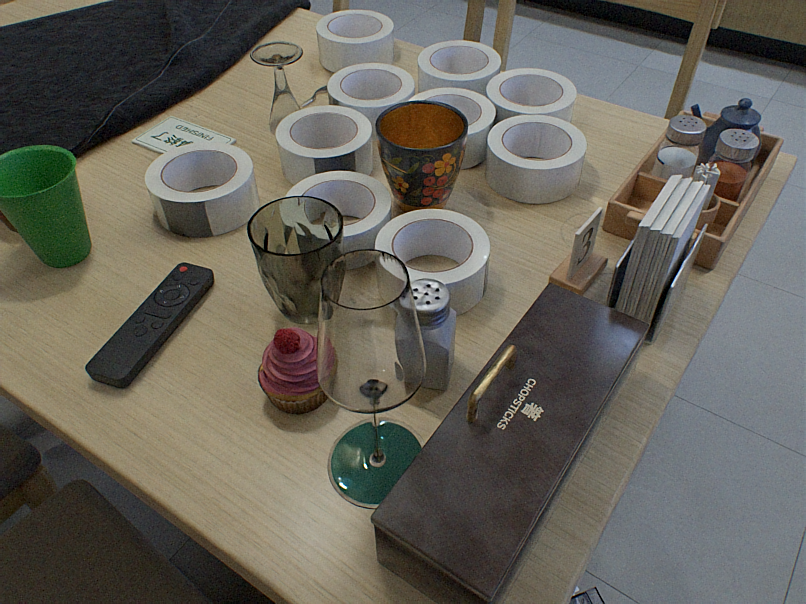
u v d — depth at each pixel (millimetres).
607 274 719
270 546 516
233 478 556
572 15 2850
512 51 2639
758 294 1709
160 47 1079
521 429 513
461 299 663
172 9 1111
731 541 1268
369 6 2935
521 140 853
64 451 1414
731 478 1357
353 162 809
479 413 523
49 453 1411
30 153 705
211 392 616
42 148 705
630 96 2390
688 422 1447
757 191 796
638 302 639
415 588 493
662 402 604
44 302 697
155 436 585
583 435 510
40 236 691
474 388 511
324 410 600
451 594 460
